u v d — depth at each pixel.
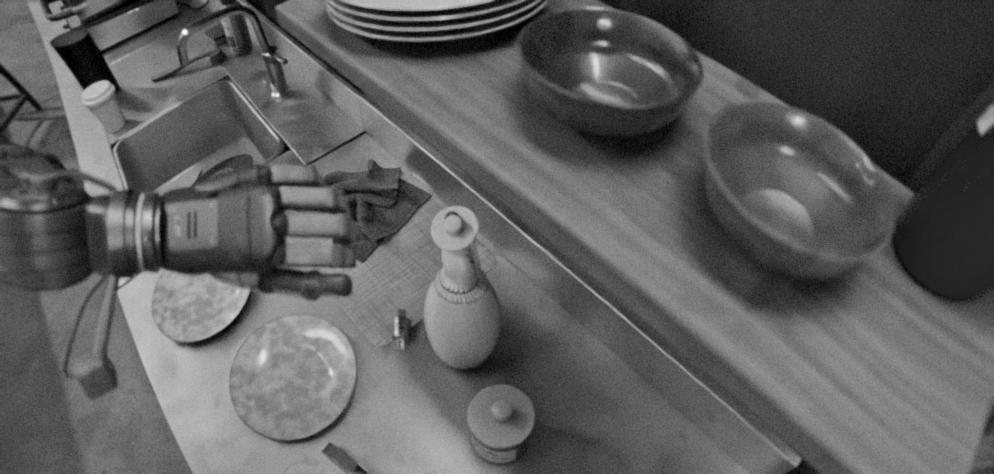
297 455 0.685
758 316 0.265
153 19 1.484
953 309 0.265
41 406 1.552
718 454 0.692
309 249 0.356
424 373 0.774
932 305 0.267
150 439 1.510
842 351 0.250
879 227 0.252
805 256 0.231
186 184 1.308
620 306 0.734
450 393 0.756
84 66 1.135
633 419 0.731
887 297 0.271
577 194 0.317
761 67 0.427
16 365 1.649
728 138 0.305
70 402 1.567
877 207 0.262
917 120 0.333
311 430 0.693
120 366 1.672
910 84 0.324
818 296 0.272
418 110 0.366
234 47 1.311
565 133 0.352
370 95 0.412
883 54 0.329
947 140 0.320
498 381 0.769
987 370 0.239
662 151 0.343
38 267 0.273
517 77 0.392
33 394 1.579
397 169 1.027
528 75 0.320
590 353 0.798
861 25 0.331
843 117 0.386
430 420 0.729
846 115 0.383
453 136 0.349
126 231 0.301
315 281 0.360
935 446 0.214
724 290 0.275
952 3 0.279
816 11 0.354
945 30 0.289
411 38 0.394
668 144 0.348
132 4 1.420
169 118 1.207
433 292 0.671
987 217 0.225
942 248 0.253
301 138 1.101
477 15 0.407
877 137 0.369
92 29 1.355
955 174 0.238
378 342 0.803
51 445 1.469
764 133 0.312
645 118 0.303
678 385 0.703
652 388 0.761
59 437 1.487
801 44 0.383
